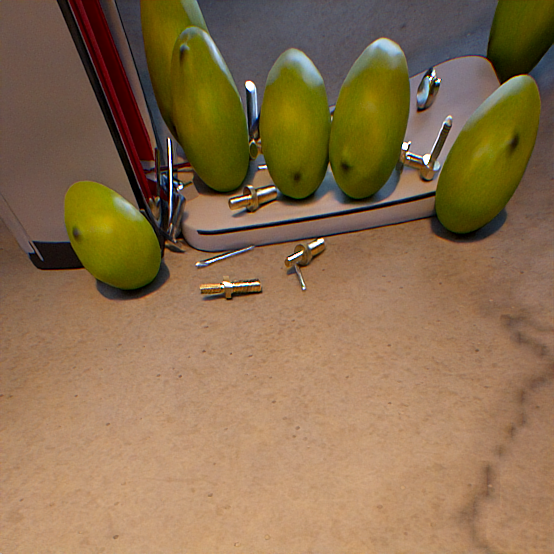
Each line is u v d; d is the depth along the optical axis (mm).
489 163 373
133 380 350
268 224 433
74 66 368
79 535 272
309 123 401
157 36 462
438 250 418
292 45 678
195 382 343
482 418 298
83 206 366
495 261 399
